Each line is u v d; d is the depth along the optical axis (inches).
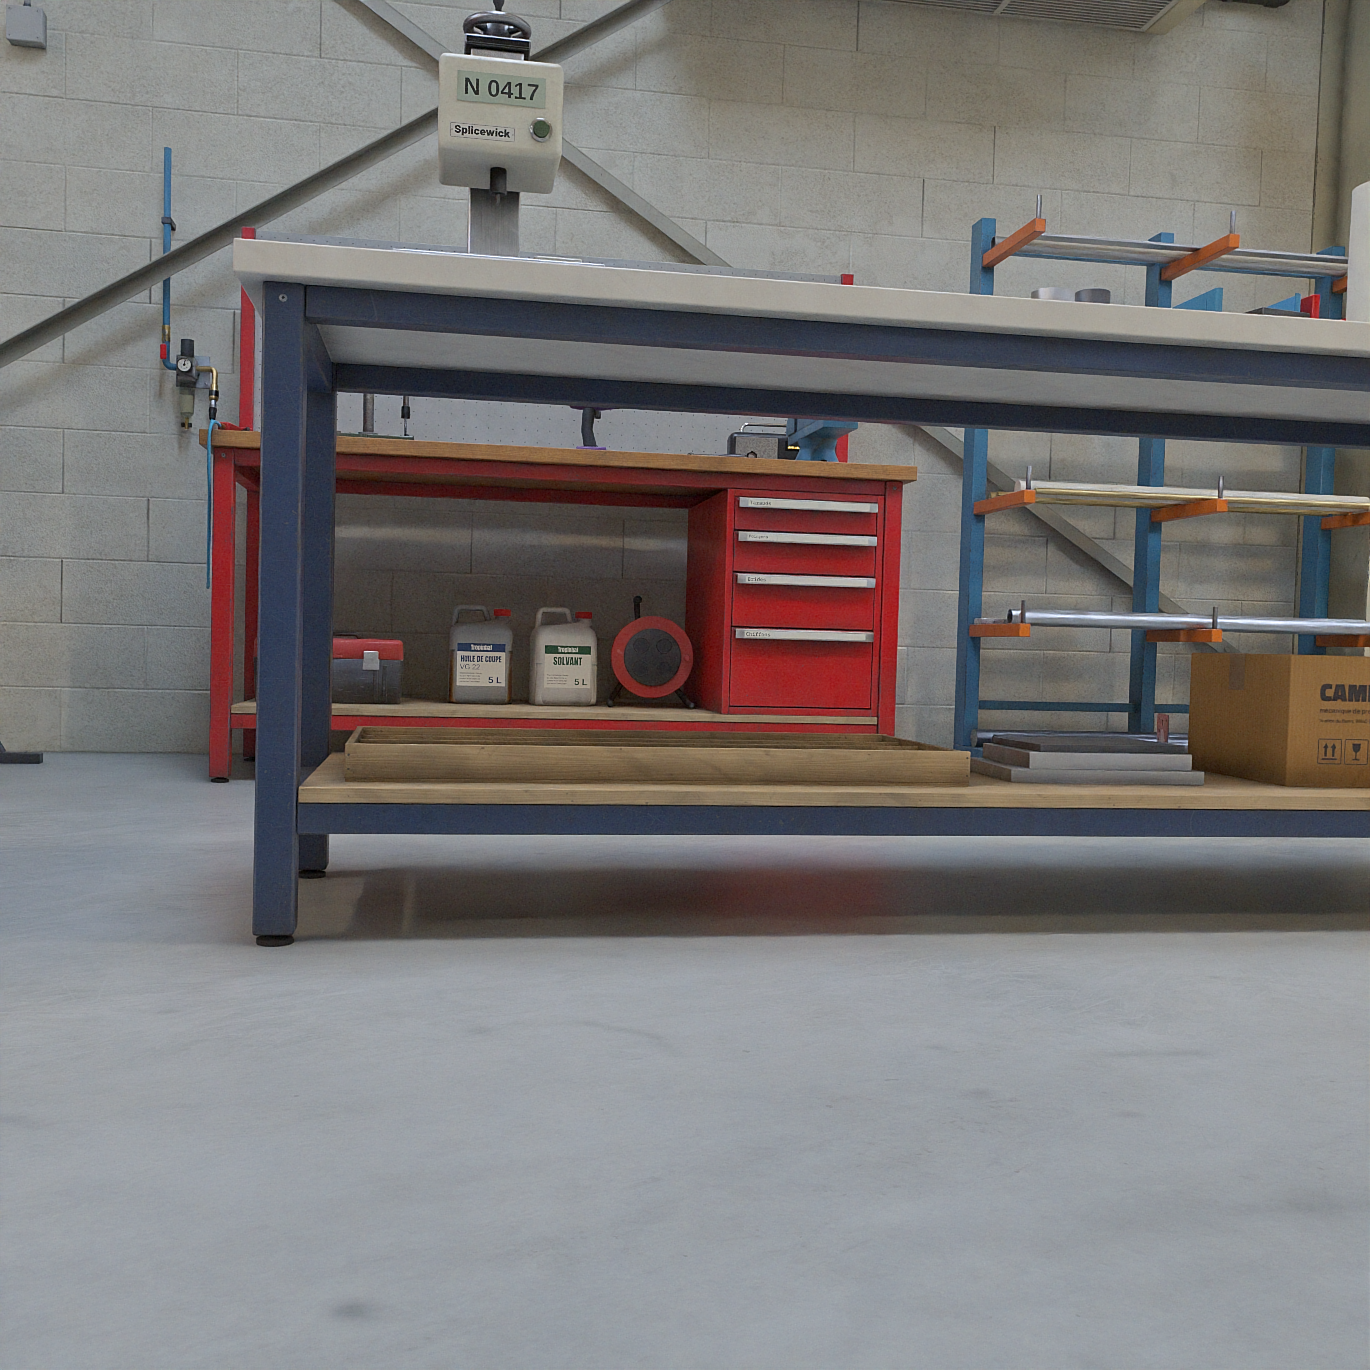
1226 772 88.77
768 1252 35.10
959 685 180.29
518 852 99.50
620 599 180.65
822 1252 35.19
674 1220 36.87
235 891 81.75
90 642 169.55
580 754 72.46
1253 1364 30.34
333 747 175.04
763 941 71.82
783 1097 47.12
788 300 69.53
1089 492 167.37
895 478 149.71
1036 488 166.26
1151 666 182.75
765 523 148.77
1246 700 86.63
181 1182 38.59
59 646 168.95
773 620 149.34
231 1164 39.97
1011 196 187.80
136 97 168.08
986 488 188.79
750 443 168.08
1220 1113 46.85
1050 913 81.83
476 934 71.63
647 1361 29.66
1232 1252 35.97
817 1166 40.97
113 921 72.56
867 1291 33.14
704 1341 30.57
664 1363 29.60
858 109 183.64
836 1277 33.83
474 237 83.27
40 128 166.39
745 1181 39.67
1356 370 76.63
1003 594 189.81
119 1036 52.19
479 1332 30.70
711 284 68.82
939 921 78.44
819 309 69.82
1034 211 188.45
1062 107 188.58
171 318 169.74
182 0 168.59
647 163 179.08
